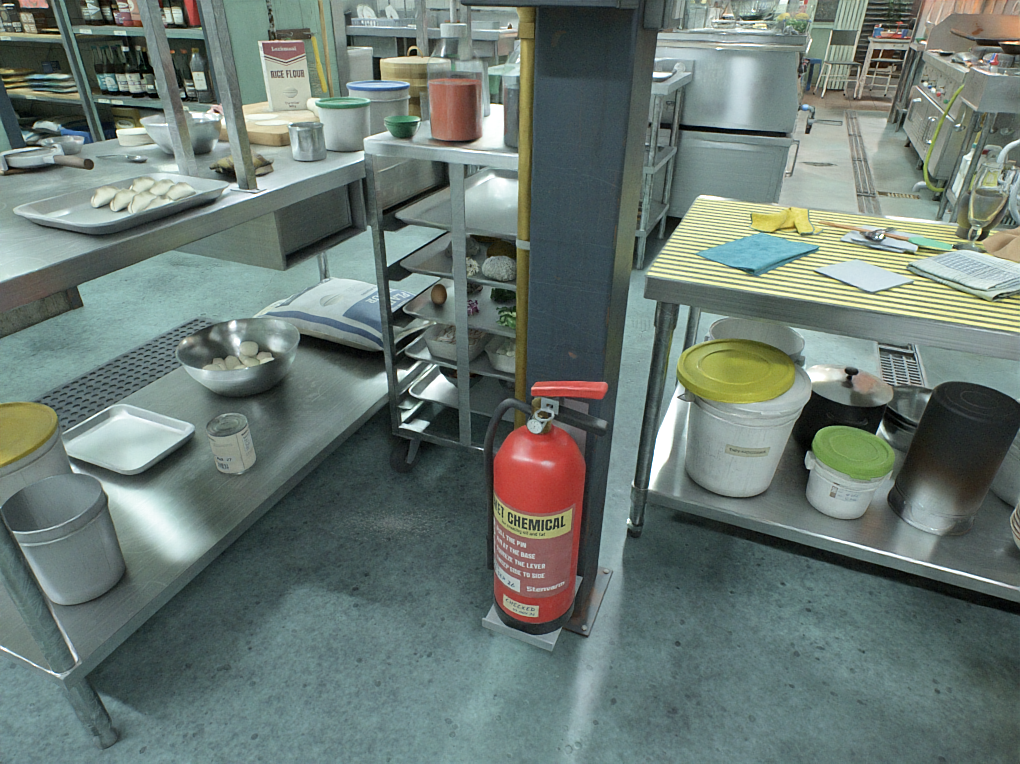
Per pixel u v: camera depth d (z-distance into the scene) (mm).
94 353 2414
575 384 981
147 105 4097
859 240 1415
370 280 3065
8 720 1195
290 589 1466
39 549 1066
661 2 812
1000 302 1156
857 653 1339
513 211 1597
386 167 1513
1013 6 6442
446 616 1407
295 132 1367
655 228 3814
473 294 1755
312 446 1566
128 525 1326
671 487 1542
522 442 1045
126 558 1249
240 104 1112
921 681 1286
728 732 1192
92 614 1135
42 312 2632
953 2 6600
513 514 1060
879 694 1261
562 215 970
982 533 1420
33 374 2276
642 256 3194
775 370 1410
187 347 1784
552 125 913
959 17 5526
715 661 1319
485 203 1656
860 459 1390
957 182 3680
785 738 1183
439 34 6079
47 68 4641
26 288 831
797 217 1500
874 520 1452
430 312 1652
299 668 1295
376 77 7154
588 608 1420
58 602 1148
